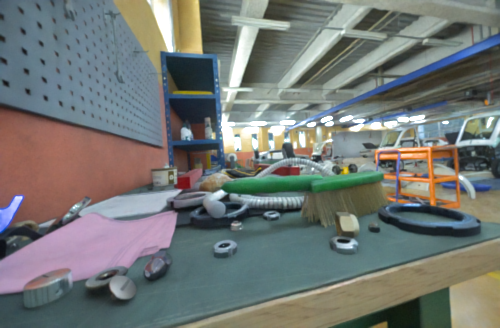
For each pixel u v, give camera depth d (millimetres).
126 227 279
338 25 5238
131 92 815
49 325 121
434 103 13155
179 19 2682
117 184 674
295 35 6064
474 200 2813
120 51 738
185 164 2320
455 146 2025
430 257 169
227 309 124
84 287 158
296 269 161
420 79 9625
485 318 936
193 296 138
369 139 22824
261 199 352
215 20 5195
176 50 1609
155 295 142
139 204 463
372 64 7313
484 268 184
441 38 6857
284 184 237
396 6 3806
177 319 118
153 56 1266
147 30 1175
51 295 139
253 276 156
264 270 163
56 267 180
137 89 886
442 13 4100
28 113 363
